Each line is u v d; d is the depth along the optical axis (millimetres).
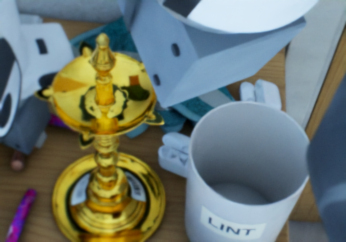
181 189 837
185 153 829
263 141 774
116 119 634
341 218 150
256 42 293
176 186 838
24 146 752
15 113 602
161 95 343
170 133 822
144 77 656
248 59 321
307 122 1204
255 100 922
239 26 254
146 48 339
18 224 753
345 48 1036
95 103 638
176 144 833
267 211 665
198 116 867
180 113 862
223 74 331
